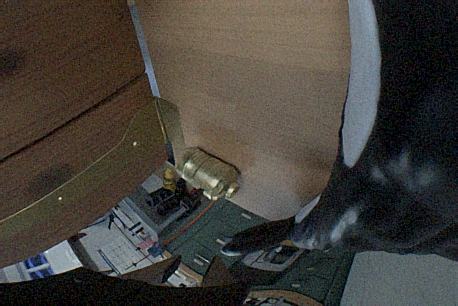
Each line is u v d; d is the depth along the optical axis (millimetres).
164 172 2049
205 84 169
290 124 108
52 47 174
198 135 196
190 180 170
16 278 1065
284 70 107
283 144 114
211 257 806
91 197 188
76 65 185
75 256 1328
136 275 66
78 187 179
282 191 115
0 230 132
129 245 1477
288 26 100
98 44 198
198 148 202
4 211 139
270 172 127
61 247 1559
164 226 1224
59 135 174
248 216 1015
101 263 1310
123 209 1795
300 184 100
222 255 783
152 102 233
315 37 87
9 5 156
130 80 219
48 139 168
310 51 91
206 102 174
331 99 81
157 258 1251
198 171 166
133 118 218
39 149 163
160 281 65
